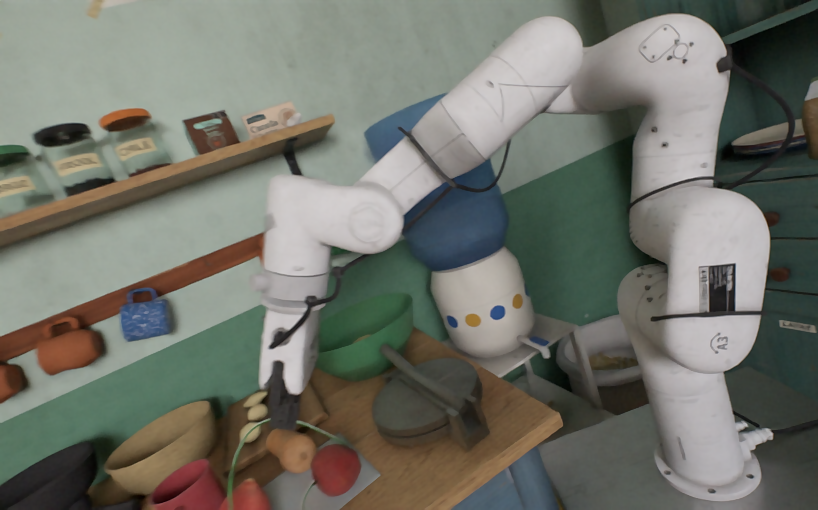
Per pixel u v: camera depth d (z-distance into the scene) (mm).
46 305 845
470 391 610
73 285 860
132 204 892
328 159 1047
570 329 987
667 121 437
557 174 1329
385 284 1124
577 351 1007
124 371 902
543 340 881
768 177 851
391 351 731
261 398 912
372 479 568
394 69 1101
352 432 698
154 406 928
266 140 830
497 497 576
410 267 1150
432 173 502
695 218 397
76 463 727
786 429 577
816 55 952
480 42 1195
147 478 733
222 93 946
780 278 867
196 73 924
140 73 884
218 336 971
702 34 387
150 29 886
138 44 879
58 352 789
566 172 1342
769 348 988
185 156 925
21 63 808
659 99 423
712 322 410
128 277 897
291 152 1006
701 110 422
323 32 1024
